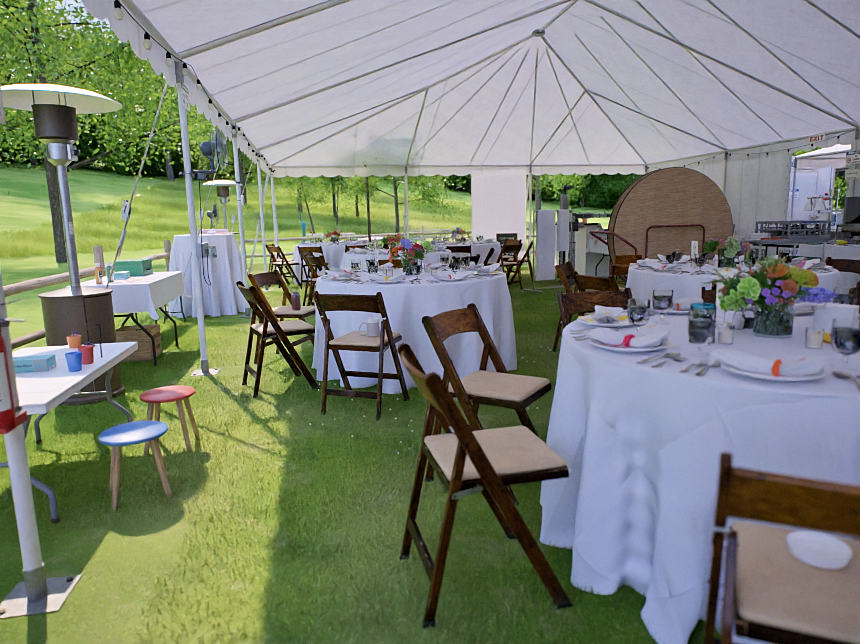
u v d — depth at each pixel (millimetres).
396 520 2407
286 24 4809
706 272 4578
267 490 2741
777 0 6717
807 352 1912
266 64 5641
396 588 1990
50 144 3978
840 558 1267
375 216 37798
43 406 2324
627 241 6643
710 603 1287
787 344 2033
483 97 11341
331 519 2461
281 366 5099
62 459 3161
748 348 1986
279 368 5024
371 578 2049
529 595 1910
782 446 1530
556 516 2207
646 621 1783
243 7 4129
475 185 14376
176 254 7929
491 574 2057
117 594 1991
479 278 4455
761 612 1131
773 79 8572
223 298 8032
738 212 11906
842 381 1579
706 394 1622
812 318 2514
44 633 1808
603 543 1925
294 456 3132
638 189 6714
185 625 1830
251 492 2724
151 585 2037
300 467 2972
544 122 12506
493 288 4490
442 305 4220
